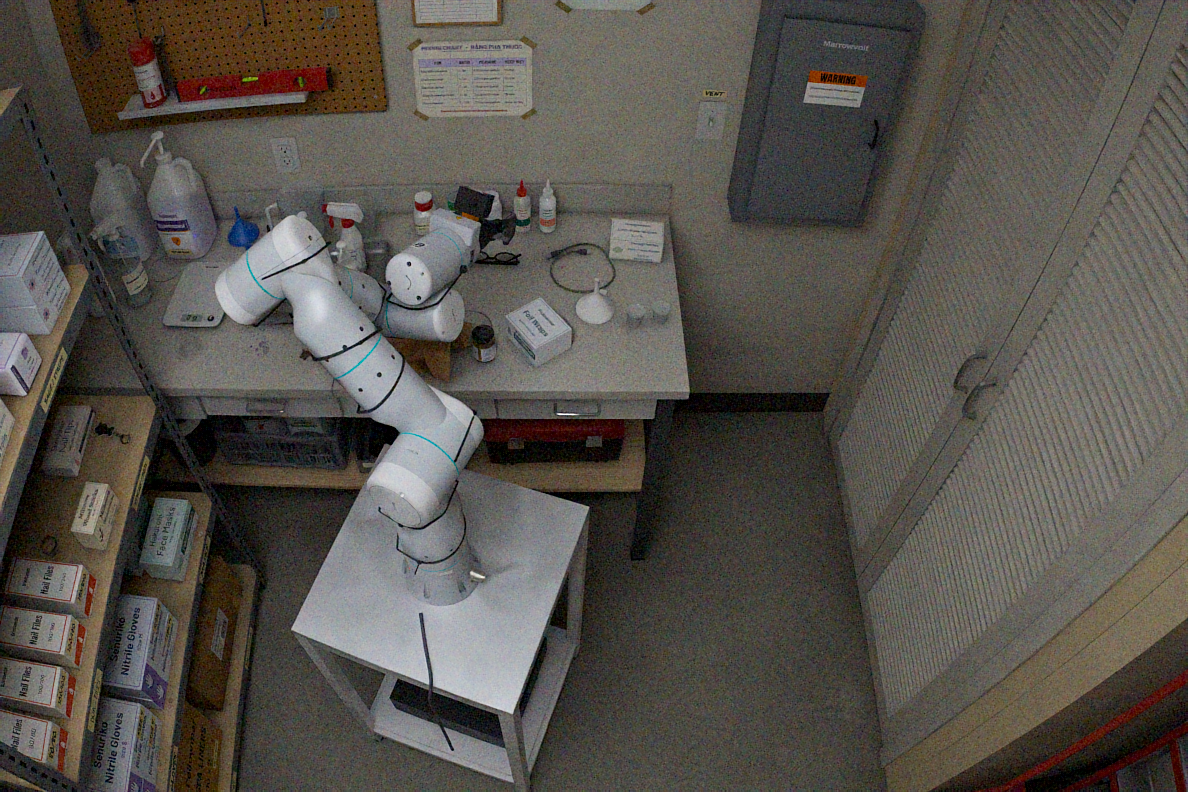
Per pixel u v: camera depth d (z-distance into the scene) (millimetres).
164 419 1812
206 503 2107
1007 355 1703
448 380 1885
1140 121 1176
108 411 1759
